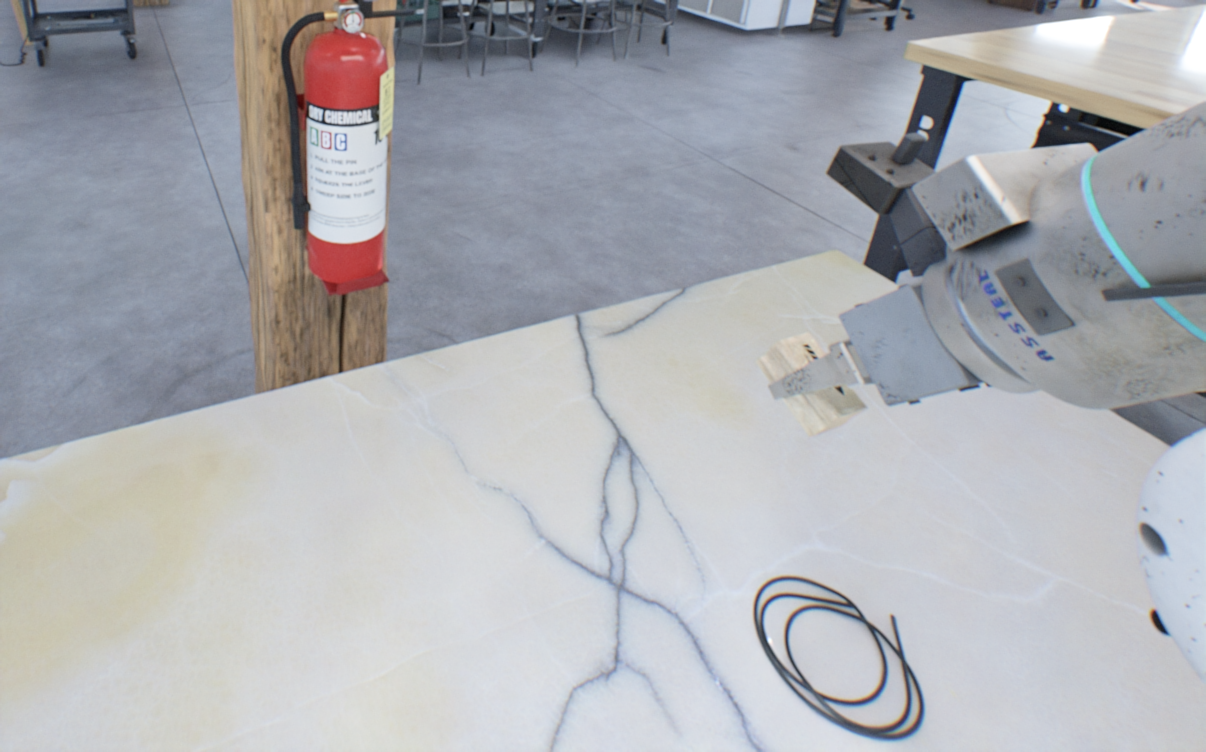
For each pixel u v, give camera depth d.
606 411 0.825
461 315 2.172
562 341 0.937
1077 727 0.542
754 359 0.917
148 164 3.063
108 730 0.518
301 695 0.544
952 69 1.613
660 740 0.525
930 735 0.534
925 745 0.528
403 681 0.555
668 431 0.800
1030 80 1.478
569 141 3.454
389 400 0.829
